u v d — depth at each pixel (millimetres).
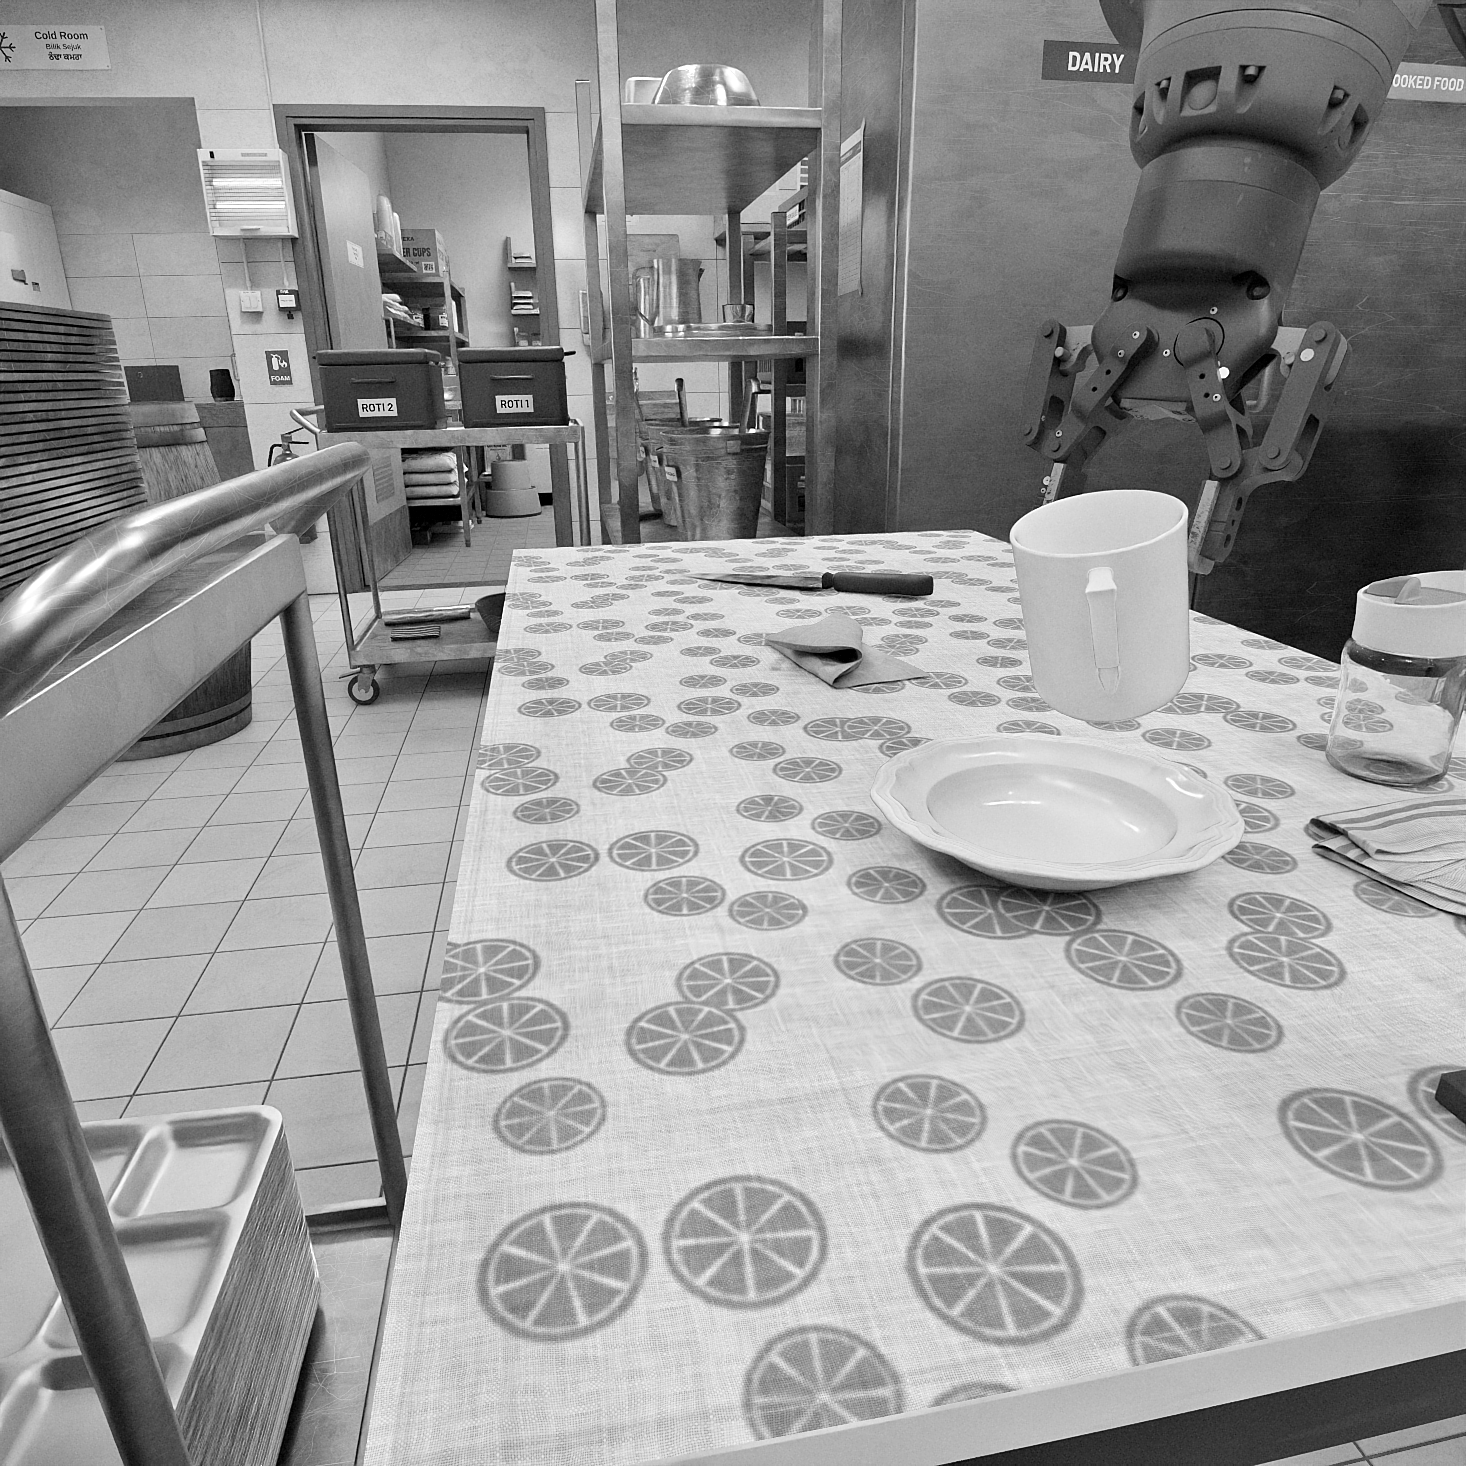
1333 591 2147
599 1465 229
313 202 4445
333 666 3661
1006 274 1802
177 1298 711
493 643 3192
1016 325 1837
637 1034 382
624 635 966
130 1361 418
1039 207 1771
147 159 7277
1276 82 381
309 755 836
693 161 2114
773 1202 303
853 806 579
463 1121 338
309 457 592
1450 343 1995
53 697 393
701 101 1910
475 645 3184
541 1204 303
